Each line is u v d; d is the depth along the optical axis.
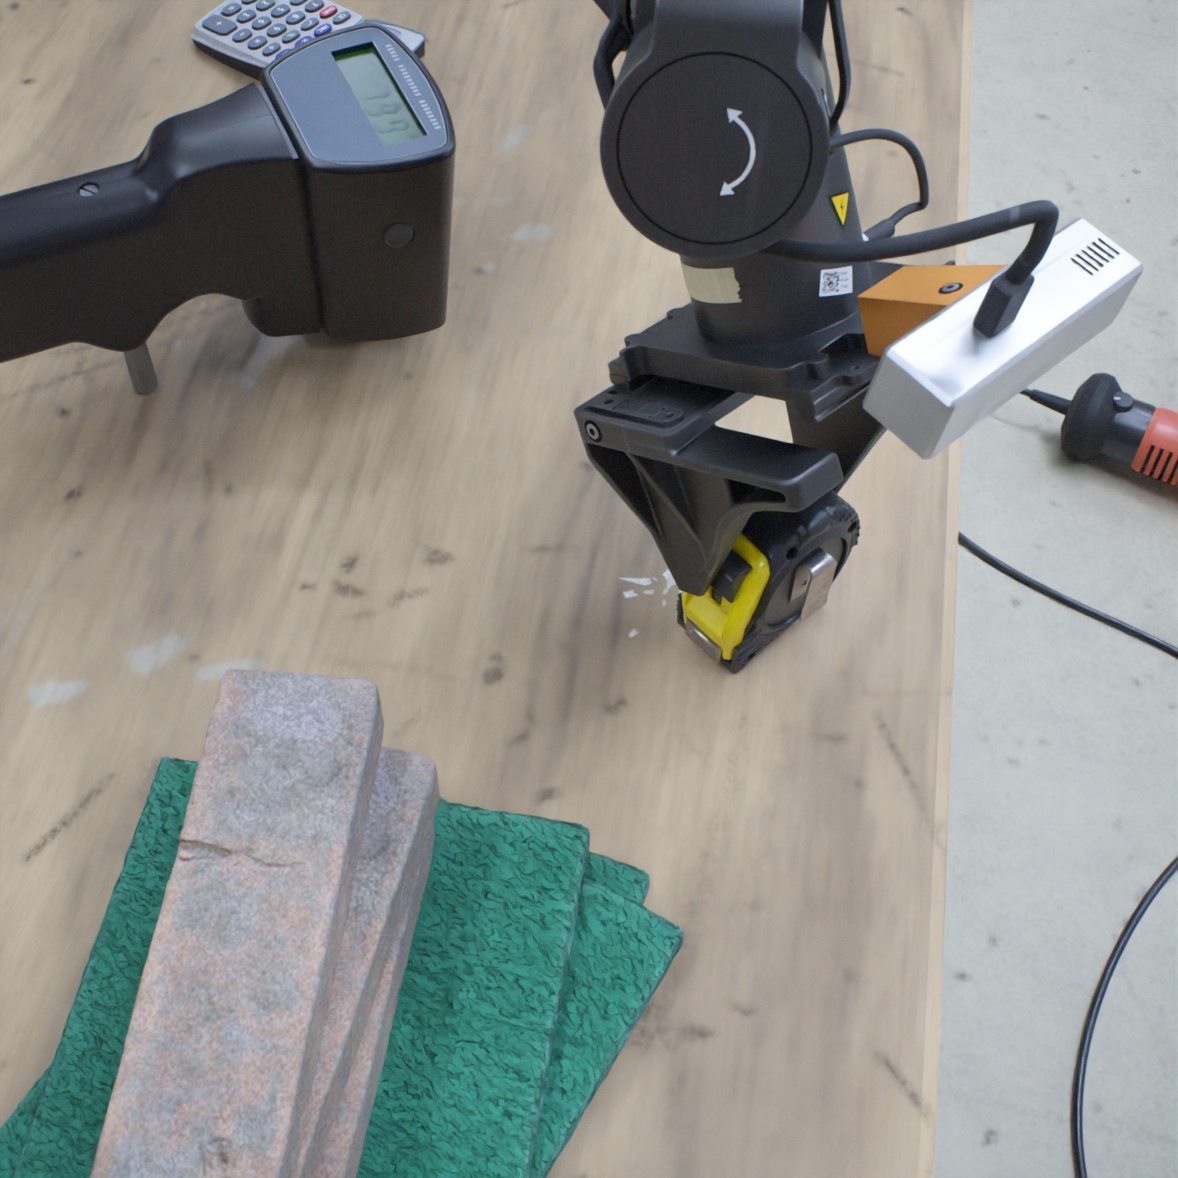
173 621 0.604
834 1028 0.517
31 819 0.554
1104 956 1.277
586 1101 0.489
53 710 0.580
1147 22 2.018
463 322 0.699
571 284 0.715
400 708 0.584
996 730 1.399
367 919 0.465
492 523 0.635
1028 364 0.434
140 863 0.521
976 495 1.554
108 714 0.580
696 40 0.379
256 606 0.609
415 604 0.611
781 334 0.484
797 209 0.398
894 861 0.552
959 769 1.375
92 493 0.639
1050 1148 1.186
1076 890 1.311
